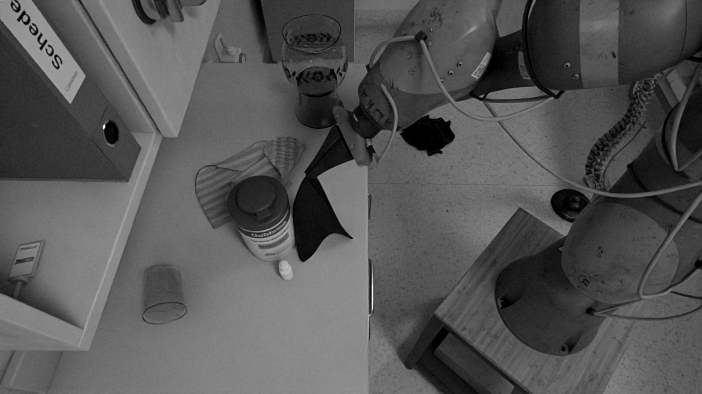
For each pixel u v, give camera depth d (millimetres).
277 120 1041
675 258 543
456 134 2189
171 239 861
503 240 1066
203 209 898
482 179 2032
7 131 385
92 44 385
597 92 2354
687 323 1650
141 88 437
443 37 492
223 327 763
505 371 898
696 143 458
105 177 448
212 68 1147
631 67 409
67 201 442
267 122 1037
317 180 710
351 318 771
